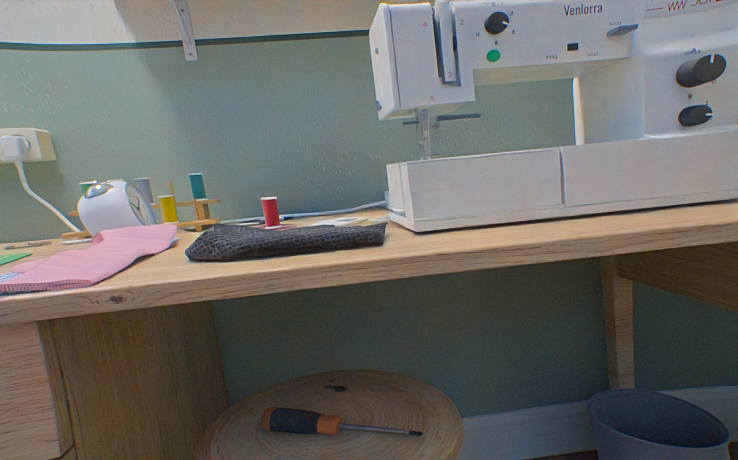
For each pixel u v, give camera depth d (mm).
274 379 1048
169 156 955
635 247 422
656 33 543
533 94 1019
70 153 934
